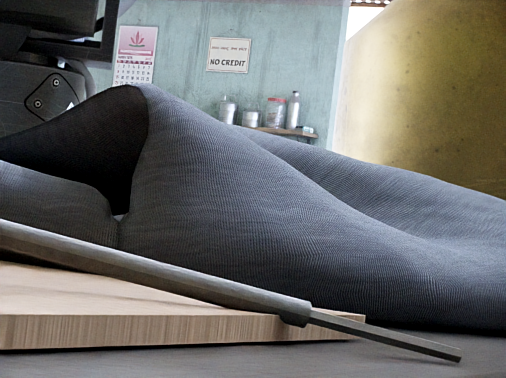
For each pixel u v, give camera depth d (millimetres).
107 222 279
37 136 299
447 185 350
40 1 619
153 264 217
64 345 171
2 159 308
